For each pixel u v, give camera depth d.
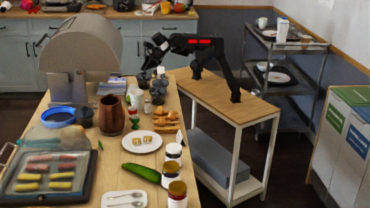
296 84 3.062
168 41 1.938
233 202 2.277
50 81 1.883
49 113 1.893
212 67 4.367
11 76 3.581
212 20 4.093
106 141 1.693
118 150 1.631
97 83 2.283
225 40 4.222
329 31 2.853
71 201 1.294
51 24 3.383
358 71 2.474
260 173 2.761
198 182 2.641
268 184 2.647
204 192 2.546
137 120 1.774
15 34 3.384
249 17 4.121
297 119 3.238
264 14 4.123
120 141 1.697
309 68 3.215
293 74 3.265
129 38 3.516
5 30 3.365
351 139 2.048
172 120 1.827
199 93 2.296
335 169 2.232
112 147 1.650
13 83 3.617
